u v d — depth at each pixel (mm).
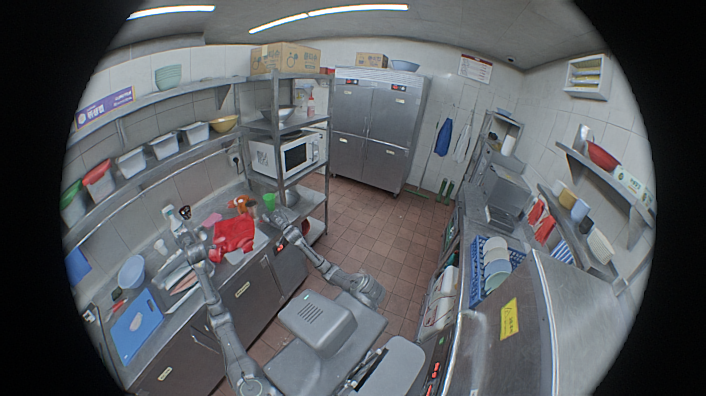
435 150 2949
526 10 447
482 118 2345
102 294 319
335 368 374
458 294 838
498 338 364
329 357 259
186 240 587
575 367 110
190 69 613
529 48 945
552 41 578
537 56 994
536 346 215
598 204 486
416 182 3452
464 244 1103
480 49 1671
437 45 2034
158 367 323
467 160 2805
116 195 353
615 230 329
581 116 627
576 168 682
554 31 447
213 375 674
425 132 2900
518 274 420
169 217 832
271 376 326
